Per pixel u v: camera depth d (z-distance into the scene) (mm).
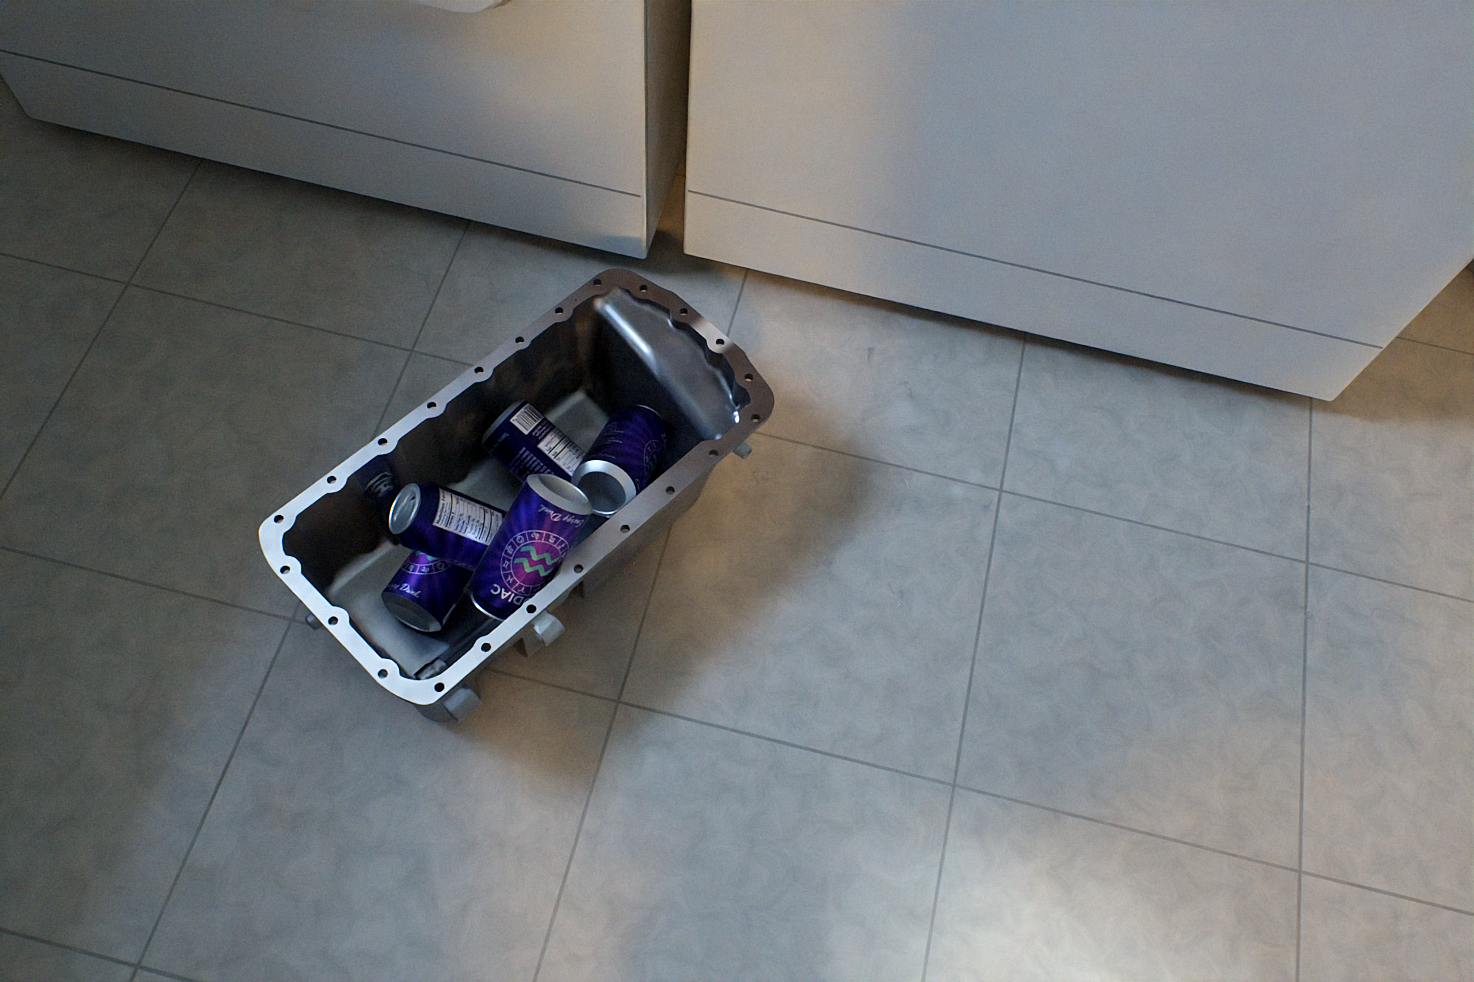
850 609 1116
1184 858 1031
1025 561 1150
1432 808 1065
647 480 1070
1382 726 1097
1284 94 909
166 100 1197
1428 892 1031
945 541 1154
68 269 1231
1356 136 927
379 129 1160
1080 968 985
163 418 1160
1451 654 1134
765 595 1117
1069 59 926
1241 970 992
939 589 1131
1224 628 1131
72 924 951
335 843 992
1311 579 1161
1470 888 1035
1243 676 1110
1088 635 1119
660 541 1135
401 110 1128
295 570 962
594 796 1023
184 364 1189
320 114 1161
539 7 978
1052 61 932
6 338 1189
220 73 1142
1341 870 1035
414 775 1021
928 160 1054
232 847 985
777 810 1027
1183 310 1149
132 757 1013
